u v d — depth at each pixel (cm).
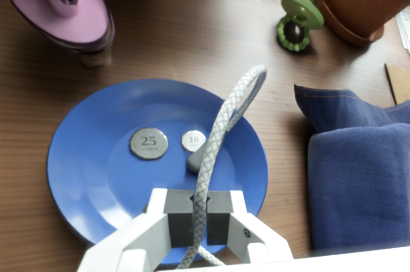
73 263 12.8
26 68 13.1
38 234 12.3
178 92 15.6
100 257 5.4
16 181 12.2
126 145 14.8
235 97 8.3
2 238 11.5
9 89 12.6
